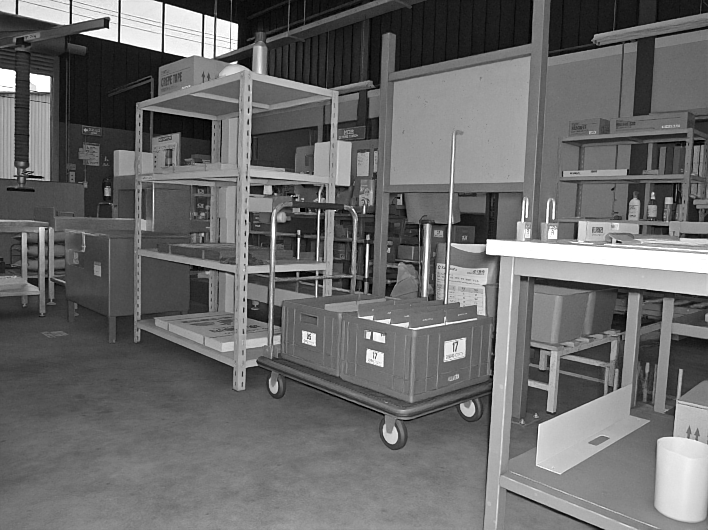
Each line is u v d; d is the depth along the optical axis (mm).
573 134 5254
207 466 1850
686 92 6621
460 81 2621
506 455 1428
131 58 11552
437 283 3211
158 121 12055
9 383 2611
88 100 11038
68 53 10434
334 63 11197
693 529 1175
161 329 3273
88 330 3814
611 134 4916
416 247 2961
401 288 5448
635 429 1756
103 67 11173
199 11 12500
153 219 4556
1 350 3193
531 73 2304
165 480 1740
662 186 10685
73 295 3946
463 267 3114
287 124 12302
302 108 11909
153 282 3639
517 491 1379
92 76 11071
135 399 2473
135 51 11594
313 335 2364
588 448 1594
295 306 2434
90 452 1914
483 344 2246
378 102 10301
